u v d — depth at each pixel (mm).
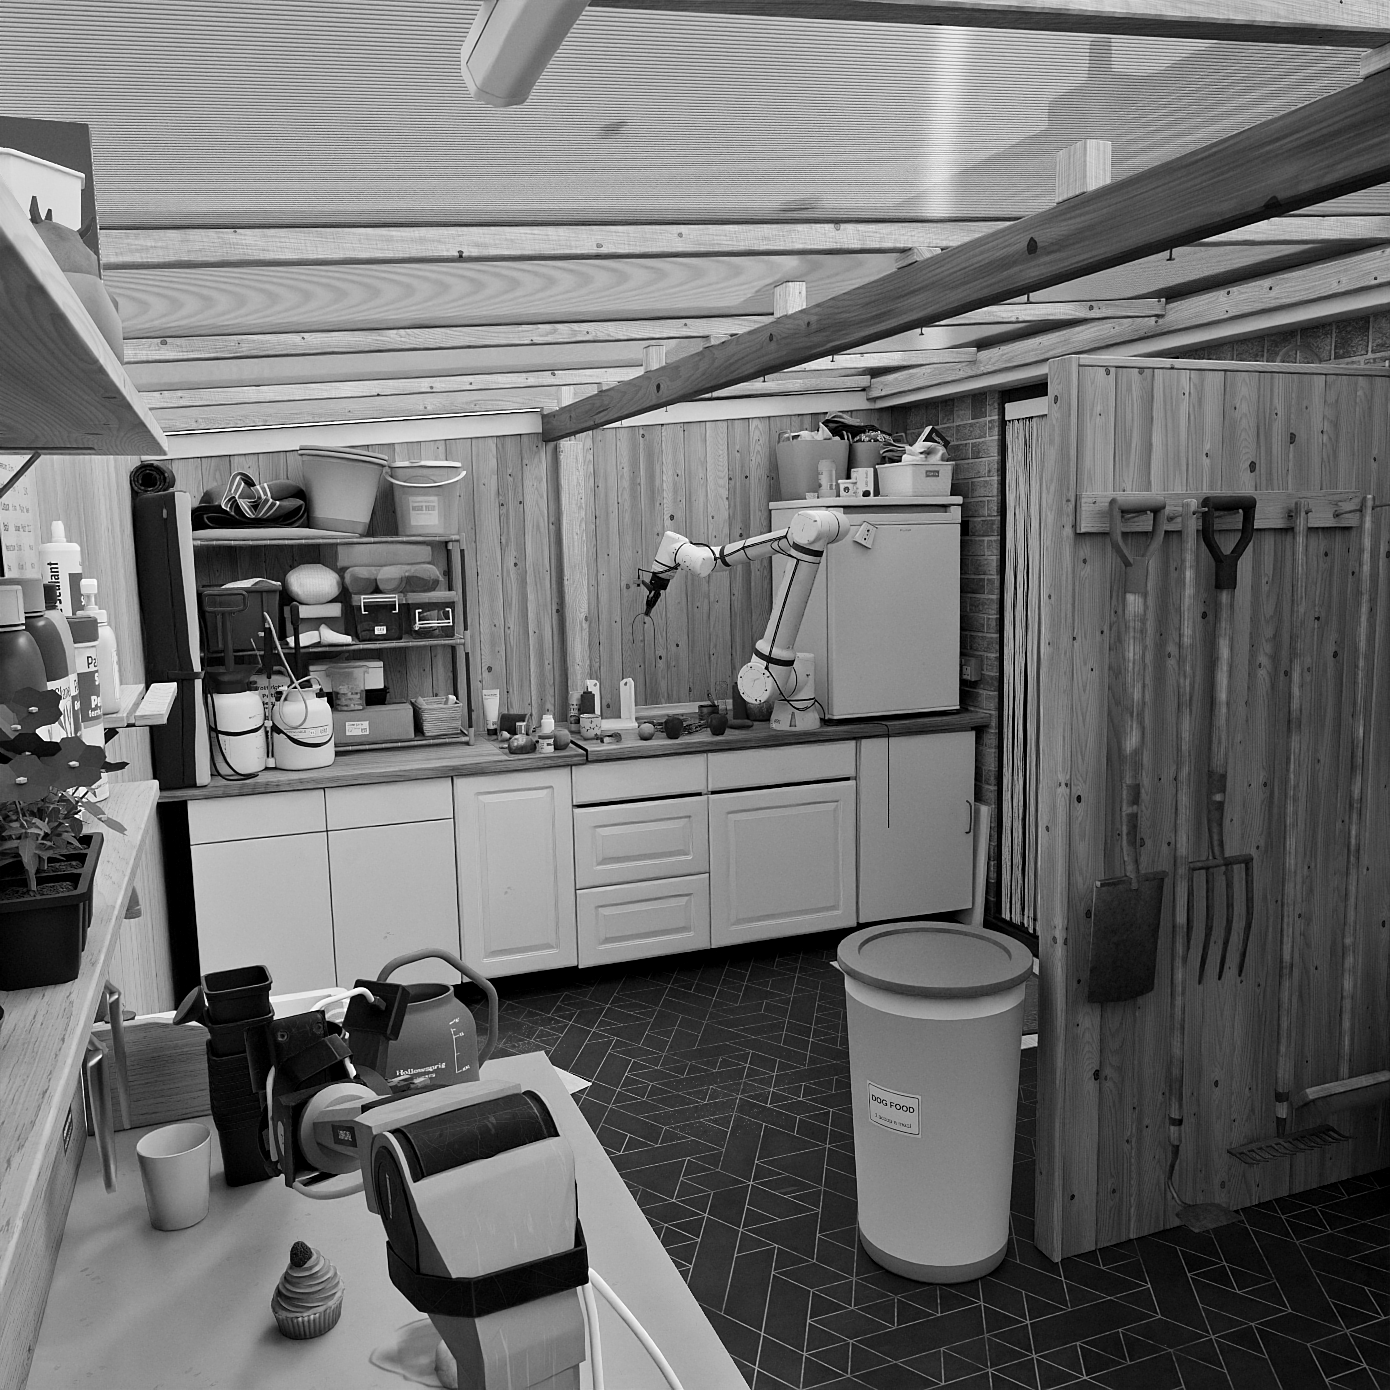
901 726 4802
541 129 1462
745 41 1239
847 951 2780
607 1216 1308
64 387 683
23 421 864
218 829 3945
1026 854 4797
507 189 1716
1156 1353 2460
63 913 802
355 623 4653
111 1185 1280
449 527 4742
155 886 3658
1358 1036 3043
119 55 1127
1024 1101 3548
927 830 4928
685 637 5147
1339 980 2997
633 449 4970
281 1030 860
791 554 4385
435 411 4611
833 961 4731
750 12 1040
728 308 3003
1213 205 1519
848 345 2454
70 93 1208
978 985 2557
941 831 4953
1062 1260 2778
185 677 3830
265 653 4066
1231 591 2632
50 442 1044
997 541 4842
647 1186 3129
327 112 1332
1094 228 1726
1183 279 3248
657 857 4520
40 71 1146
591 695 4622
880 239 2152
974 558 4989
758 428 5158
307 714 4081
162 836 4081
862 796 4801
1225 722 2673
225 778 3954
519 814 4305
